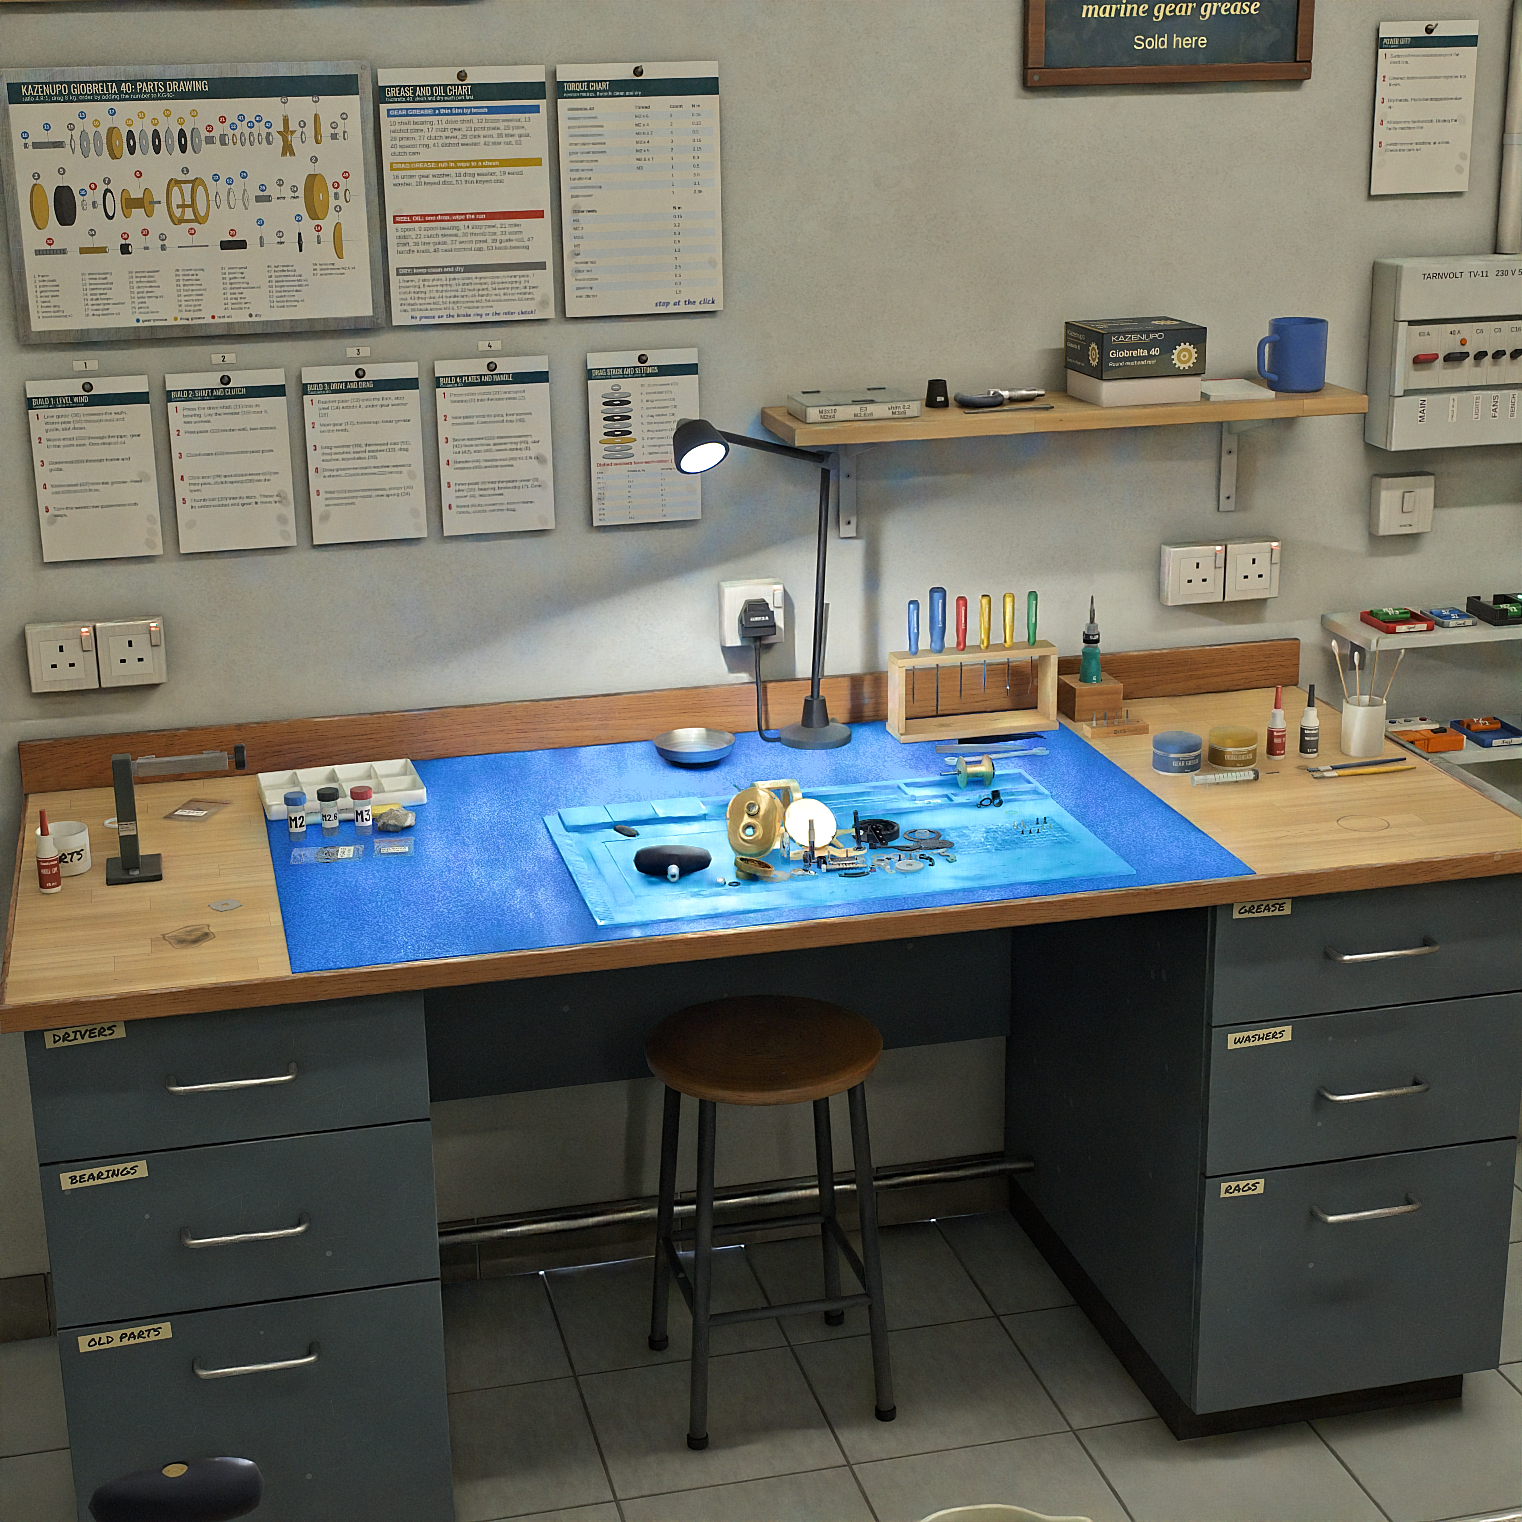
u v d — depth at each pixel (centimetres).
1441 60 341.4
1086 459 346.9
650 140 319.0
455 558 329.6
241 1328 274.5
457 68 310.8
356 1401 280.4
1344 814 306.3
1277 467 354.1
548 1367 337.4
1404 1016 299.1
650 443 330.3
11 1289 343.5
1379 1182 305.1
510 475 327.1
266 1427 278.6
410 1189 274.5
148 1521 129.6
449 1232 342.9
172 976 261.9
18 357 309.3
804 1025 322.3
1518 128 344.9
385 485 323.5
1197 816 306.5
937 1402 327.4
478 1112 353.2
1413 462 359.0
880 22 322.8
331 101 308.0
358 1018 267.4
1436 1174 306.8
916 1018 362.6
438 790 321.0
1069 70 328.4
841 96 324.3
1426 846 294.5
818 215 328.1
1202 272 343.1
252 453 318.3
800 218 327.6
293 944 269.6
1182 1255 308.0
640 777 324.9
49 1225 265.7
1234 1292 304.7
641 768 328.6
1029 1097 360.8
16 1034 333.9
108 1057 262.0
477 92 312.2
